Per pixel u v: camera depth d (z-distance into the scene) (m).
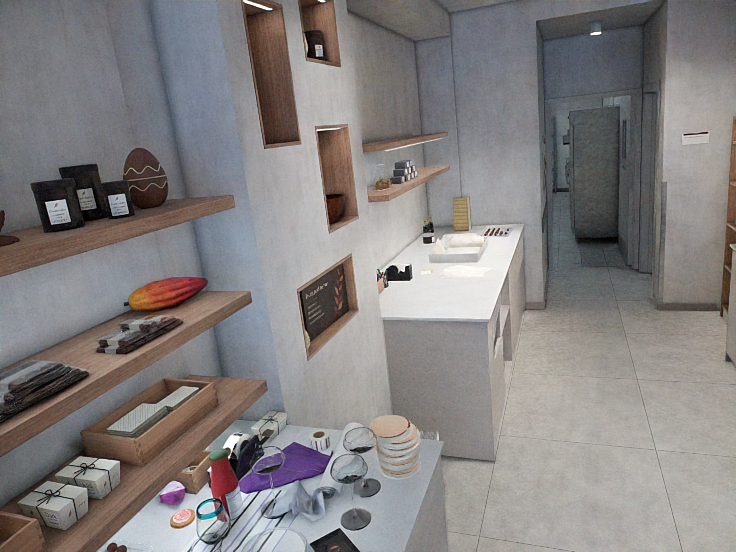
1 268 0.940
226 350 2.049
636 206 6.264
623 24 5.606
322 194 2.368
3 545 1.002
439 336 3.041
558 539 2.517
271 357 1.984
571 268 6.787
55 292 1.389
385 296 3.492
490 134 5.201
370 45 4.010
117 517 1.175
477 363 3.008
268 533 1.484
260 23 2.081
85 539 1.106
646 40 5.612
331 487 1.591
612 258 7.026
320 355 2.330
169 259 1.818
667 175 4.779
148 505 1.663
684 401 3.538
